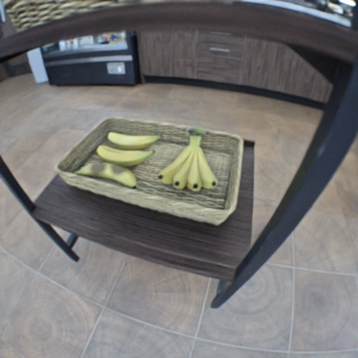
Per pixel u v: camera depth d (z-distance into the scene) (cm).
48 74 208.6
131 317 57.6
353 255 66.3
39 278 65.1
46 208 48.1
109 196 49.9
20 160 118.0
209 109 156.9
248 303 59.4
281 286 62.4
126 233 43.3
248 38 142.0
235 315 57.0
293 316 54.0
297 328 50.7
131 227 44.4
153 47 171.1
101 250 75.2
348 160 111.6
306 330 49.5
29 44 13.7
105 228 44.2
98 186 46.8
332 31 7.8
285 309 56.2
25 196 44.4
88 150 61.1
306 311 54.3
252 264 28.9
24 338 47.7
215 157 59.9
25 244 75.3
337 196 90.3
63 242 61.8
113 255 73.8
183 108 158.4
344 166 107.2
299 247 72.7
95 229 44.0
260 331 52.1
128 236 42.8
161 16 10.5
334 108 11.5
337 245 70.9
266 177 101.8
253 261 28.2
